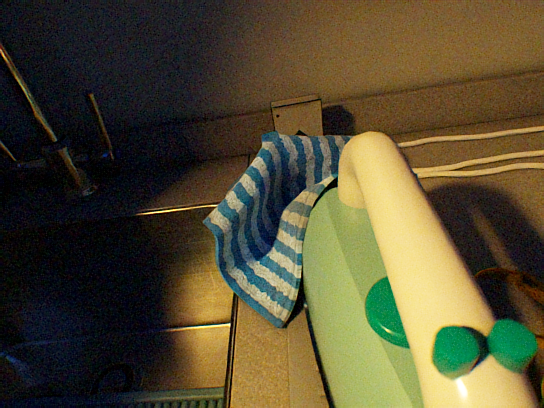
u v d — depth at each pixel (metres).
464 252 0.309
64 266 0.481
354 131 0.483
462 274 0.123
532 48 0.432
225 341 0.529
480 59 0.439
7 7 0.396
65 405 0.470
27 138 0.497
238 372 0.254
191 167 0.499
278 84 0.455
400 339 0.167
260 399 0.237
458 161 0.416
